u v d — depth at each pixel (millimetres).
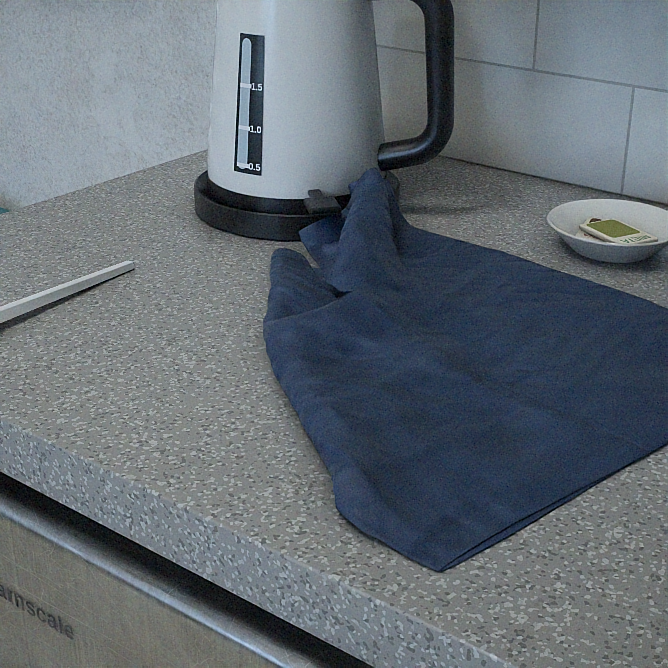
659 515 593
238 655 611
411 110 1173
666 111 1008
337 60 917
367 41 938
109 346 768
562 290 853
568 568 552
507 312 817
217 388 715
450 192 1068
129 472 627
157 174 1111
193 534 600
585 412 686
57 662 736
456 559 556
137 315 814
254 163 940
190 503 600
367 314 764
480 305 828
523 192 1069
